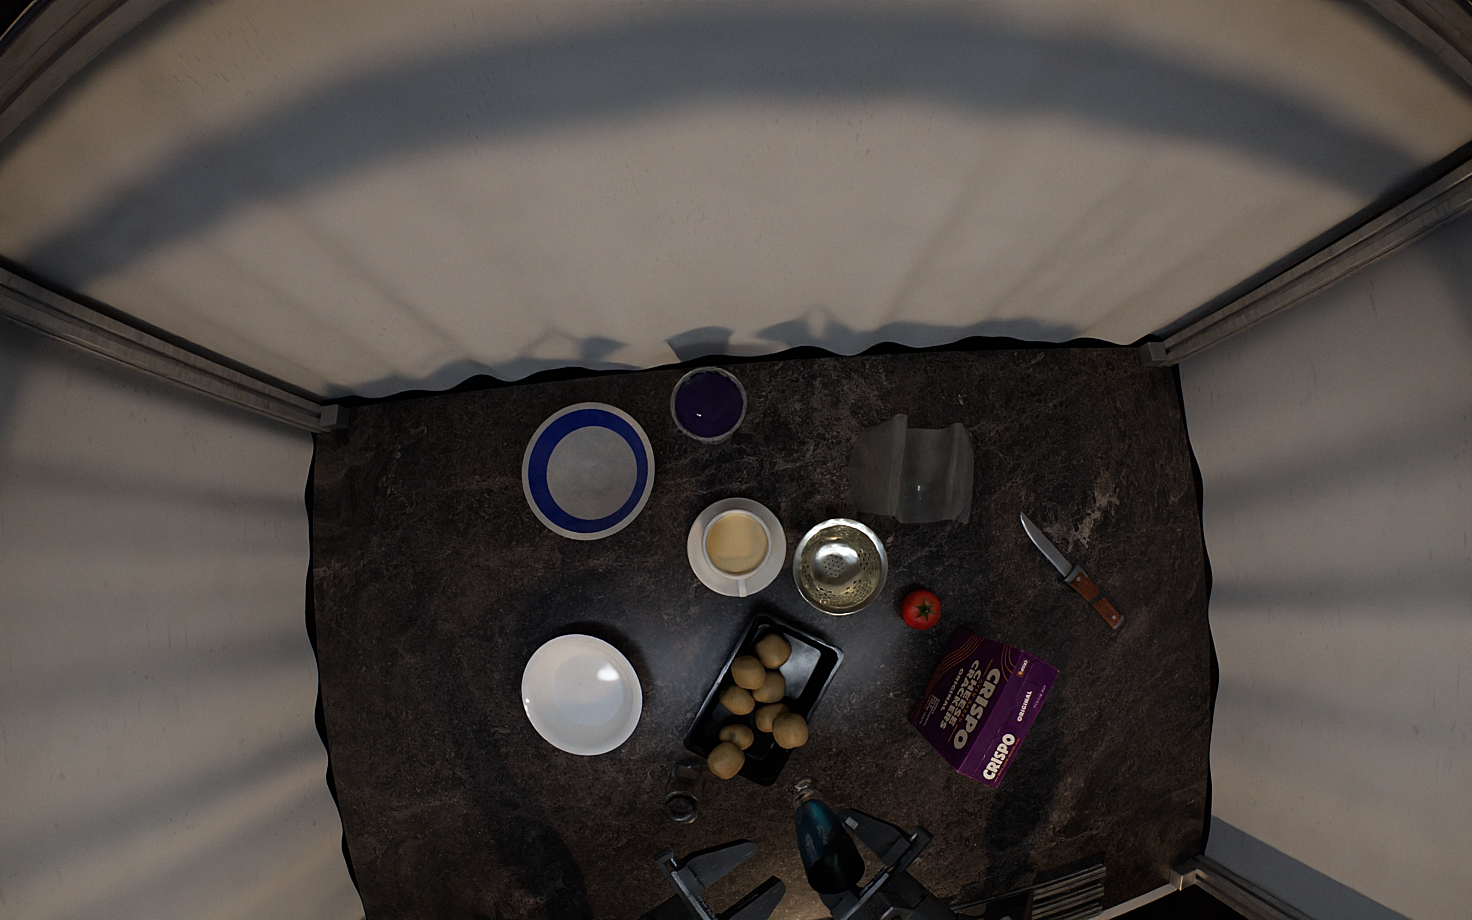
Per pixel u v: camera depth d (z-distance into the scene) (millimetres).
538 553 776
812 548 772
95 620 349
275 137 260
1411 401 378
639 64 283
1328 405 512
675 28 262
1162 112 306
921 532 784
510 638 753
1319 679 511
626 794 713
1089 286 640
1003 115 330
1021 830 697
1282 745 552
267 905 468
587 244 475
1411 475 378
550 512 727
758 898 443
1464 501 303
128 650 389
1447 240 287
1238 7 195
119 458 414
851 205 468
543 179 376
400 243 428
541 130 323
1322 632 510
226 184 292
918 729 679
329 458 799
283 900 501
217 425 581
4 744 190
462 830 693
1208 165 371
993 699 548
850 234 520
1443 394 330
